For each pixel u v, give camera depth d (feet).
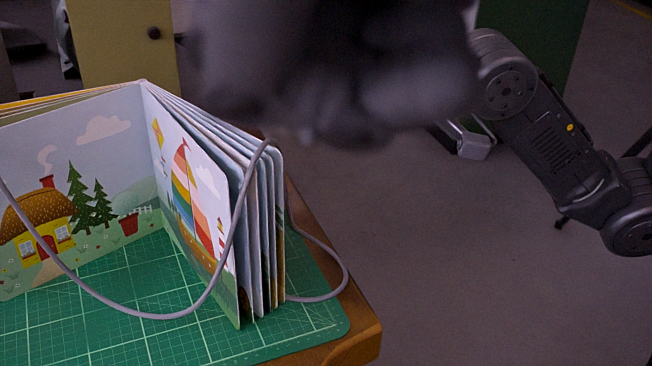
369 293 6.442
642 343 5.990
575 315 6.260
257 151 1.615
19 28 4.394
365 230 7.239
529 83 1.861
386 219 7.407
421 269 6.742
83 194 2.001
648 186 2.311
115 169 2.038
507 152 8.629
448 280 6.618
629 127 9.249
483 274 6.701
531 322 6.175
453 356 5.822
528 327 6.122
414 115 0.275
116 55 2.888
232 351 1.856
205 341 1.884
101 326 1.920
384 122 0.282
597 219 2.340
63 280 2.072
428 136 8.916
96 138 1.937
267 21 0.219
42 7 4.975
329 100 0.276
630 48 11.553
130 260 2.156
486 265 6.814
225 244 1.673
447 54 0.267
